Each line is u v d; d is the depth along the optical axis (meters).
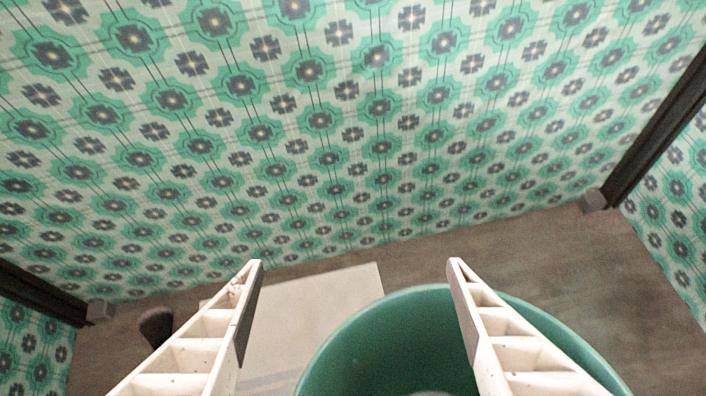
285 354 0.602
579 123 0.519
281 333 0.620
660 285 0.604
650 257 0.629
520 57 0.410
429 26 0.360
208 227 0.547
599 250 0.644
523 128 0.505
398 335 0.471
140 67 0.338
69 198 0.449
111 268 0.583
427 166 0.531
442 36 0.371
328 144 0.460
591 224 0.670
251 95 0.383
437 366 0.533
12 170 0.401
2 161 0.390
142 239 0.540
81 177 0.427
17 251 0.508
